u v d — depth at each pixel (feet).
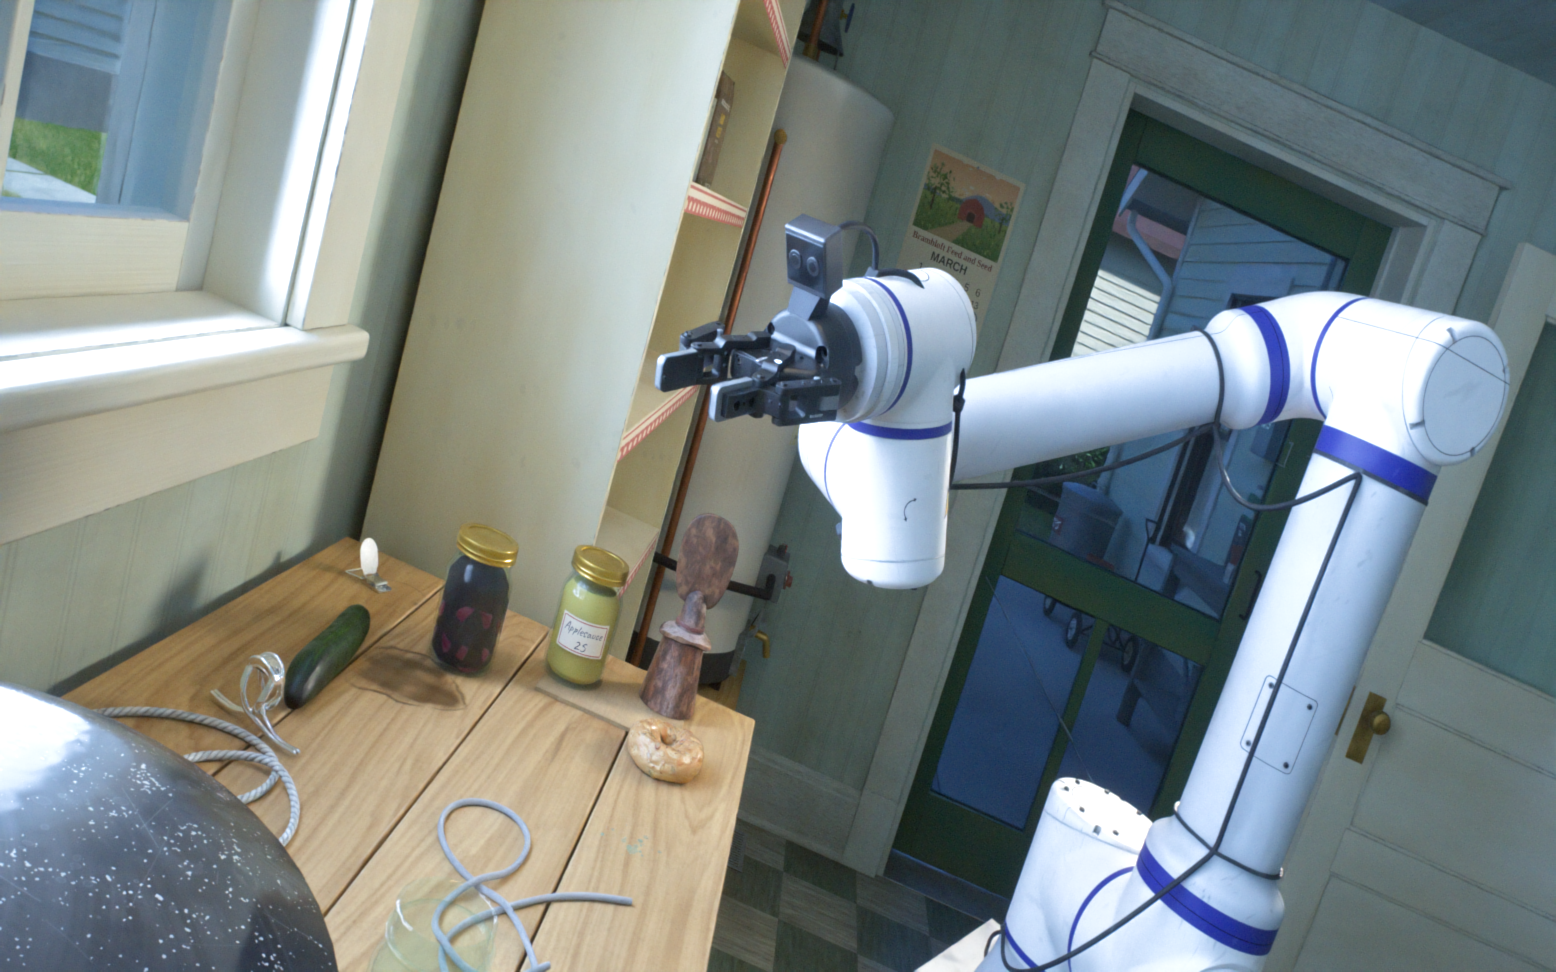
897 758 10.703
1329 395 3.832
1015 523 10.943
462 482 4.974
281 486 4.254
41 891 1.158
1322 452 3.736
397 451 4.971
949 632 10.500
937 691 10.652
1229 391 3.927
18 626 2.933
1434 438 3.496
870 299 2.971
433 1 4.352
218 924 1.262
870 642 10.622
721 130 7.236
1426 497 3.629
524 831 3.352
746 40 7.336
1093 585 10.984
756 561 9.145
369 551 4.504
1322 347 3.852
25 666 3.010
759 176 8.267
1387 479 3.578
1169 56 9.661
